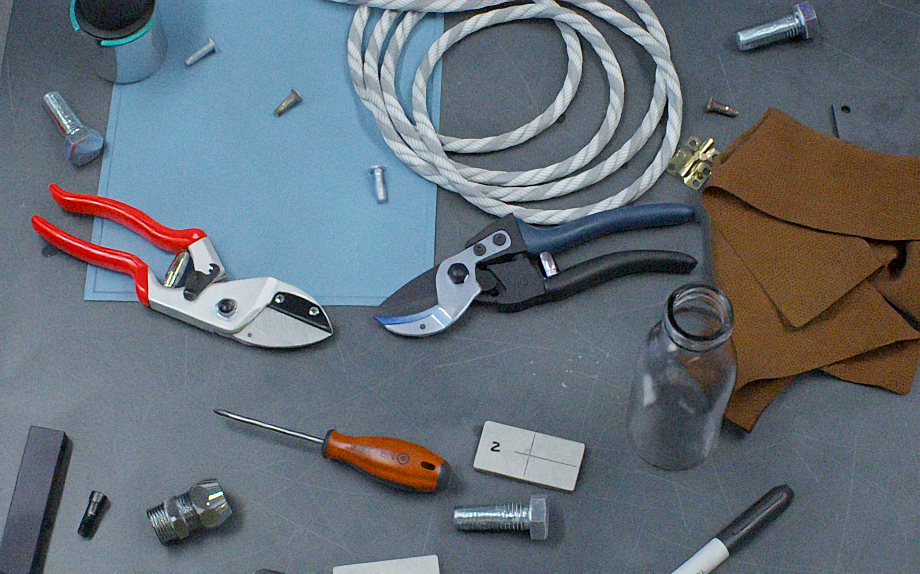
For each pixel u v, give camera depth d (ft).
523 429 3.527
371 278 3.694
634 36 3.918
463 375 3.601
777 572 3.408
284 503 3.489
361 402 3.580
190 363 3.623
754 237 3.664
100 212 3.729
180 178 3.806
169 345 3.641
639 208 3.699
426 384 3.594
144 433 3.558
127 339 3.649
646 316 3.650
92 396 3.595
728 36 3.946
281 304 3.631
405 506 3.482
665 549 3.434
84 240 3.751
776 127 3.765
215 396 3.590
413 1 3.922
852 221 3.667
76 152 3.783
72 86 3.922
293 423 3.562
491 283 3.628
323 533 3.461
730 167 3.697
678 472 3.502
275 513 3.480
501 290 3.646
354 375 3.605
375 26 3.942
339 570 3.407
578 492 3.488
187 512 3.406
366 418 3.564
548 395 3.579
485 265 3.676
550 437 3.519
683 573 3.368
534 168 3.806
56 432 3.518
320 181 3.796
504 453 3.506
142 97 3.898
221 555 3.444
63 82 3.927
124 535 3.464
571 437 3.539
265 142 3.841
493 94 3.888
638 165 3.805
